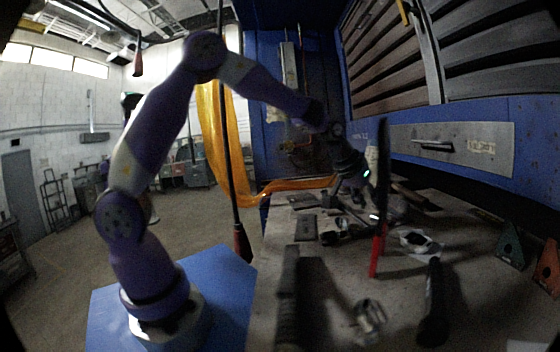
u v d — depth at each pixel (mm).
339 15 740
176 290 196
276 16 777
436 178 818
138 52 696
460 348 92
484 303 126
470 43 176
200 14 4467
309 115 292
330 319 204
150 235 216
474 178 240
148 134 166
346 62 857
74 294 827
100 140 3963
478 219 329
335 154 354
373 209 539
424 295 197
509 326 65
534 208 223
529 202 249
